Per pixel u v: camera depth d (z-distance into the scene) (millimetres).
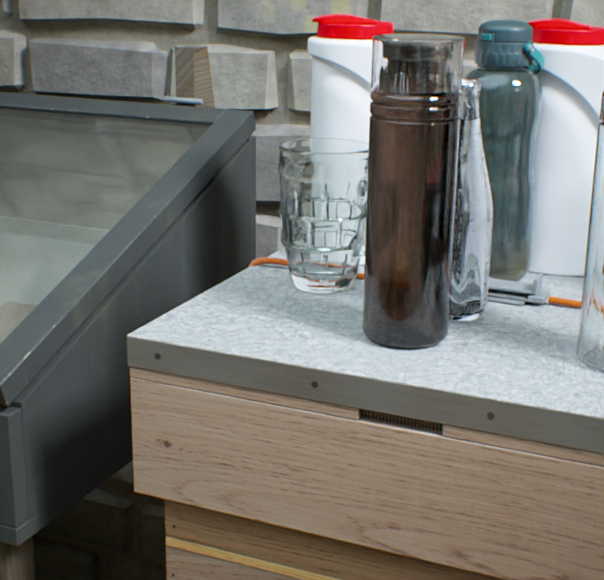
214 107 1519
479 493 835
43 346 1056
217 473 931
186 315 985
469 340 931
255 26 1597
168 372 923
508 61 1031
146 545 1953
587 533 807
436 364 875
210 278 1367
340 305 1020
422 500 856
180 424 934
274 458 903
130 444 1235
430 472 847
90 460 1161
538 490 814
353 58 1086
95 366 1146
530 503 819
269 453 904
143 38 1700
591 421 782
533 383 838
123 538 1964
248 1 1593
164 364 923
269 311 1000
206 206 1333
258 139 1644
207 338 926
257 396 894
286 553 948
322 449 882
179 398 927
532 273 1135
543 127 1092
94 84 1740
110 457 1198
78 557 2019
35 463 1068
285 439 894
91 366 1139
